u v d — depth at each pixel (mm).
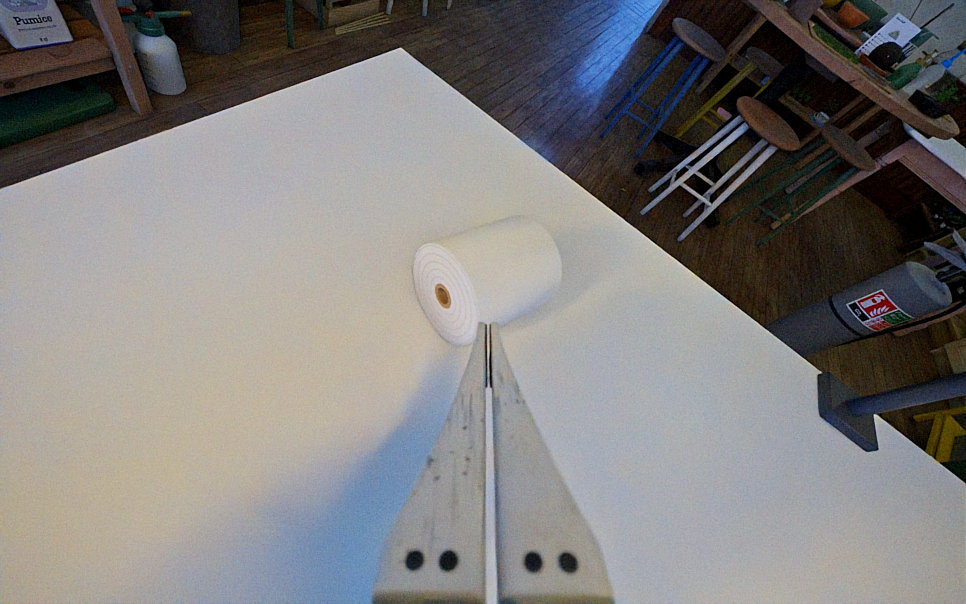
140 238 236
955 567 355
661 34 3702
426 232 322
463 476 105
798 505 323
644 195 2193
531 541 88
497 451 115
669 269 424
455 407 133
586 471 268
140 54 1227
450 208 347
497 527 94
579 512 95
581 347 322
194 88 1398
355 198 313
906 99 1487
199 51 1493
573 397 294
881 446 405
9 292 199
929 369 2413
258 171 292
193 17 1388
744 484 313
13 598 151
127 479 180
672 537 267
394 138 366
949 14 2827
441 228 331
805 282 2384
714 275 2046
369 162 338
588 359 318
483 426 126
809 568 296
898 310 1477
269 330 237
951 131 1502
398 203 327
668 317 383
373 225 306
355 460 219
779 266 2364
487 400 267
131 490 179
